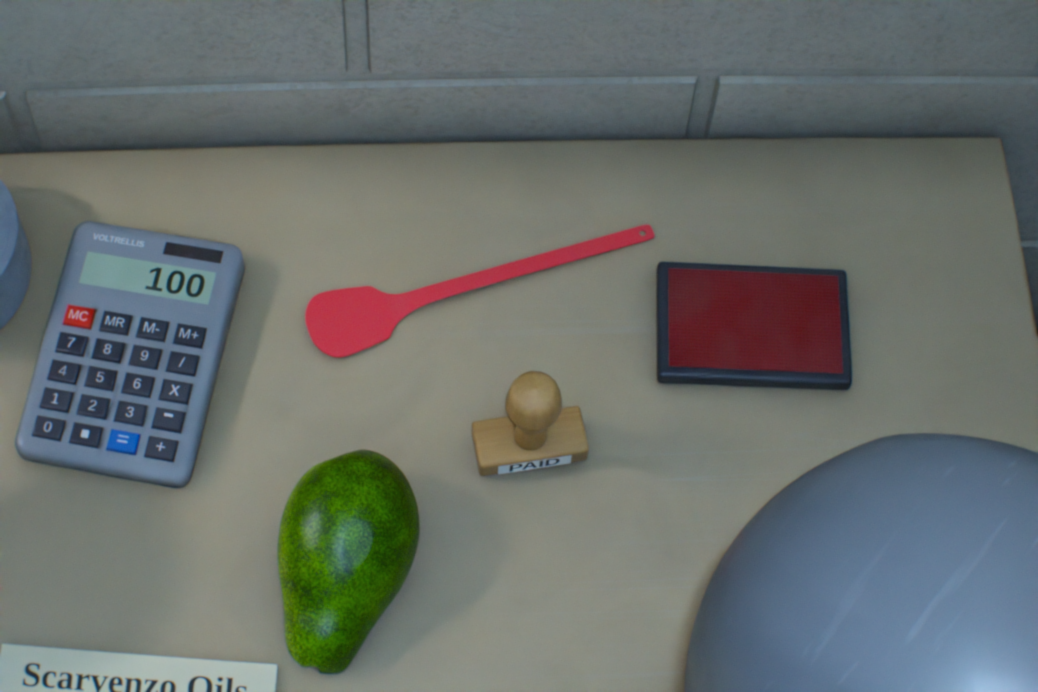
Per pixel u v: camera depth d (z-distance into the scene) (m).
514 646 1.045
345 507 1.020
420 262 1.145
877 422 1.111
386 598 1.033
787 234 1.163
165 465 1.069
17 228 1.094
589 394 1.112
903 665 0.596
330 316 1.123
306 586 1.018
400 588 1.047
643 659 1.044
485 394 1.110
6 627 1.037
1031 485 0.627
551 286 1.141
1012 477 0.630
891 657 0.599
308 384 1.108
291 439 1.093
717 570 0.689
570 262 1.149
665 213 1.166
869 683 0.600
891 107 1.175
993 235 1.169
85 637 1.037
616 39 1.102
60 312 1.103
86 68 1.102
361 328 1.121
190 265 1.117
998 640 0.590
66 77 1.109
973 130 1.201
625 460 1.095
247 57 1.102
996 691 0.585
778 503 0.673
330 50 1.101
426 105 1.154
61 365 1.088
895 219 1.171
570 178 1.174
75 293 1.108
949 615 0.597
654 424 1.105
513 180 1.172
